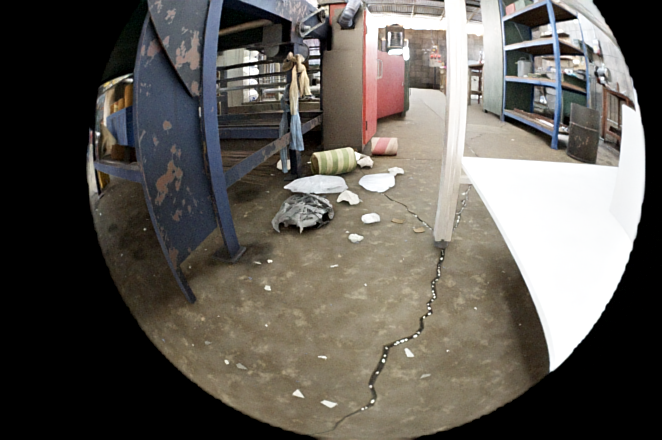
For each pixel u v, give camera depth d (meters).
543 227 0.308
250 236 0.698
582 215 0.319
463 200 0.942
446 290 0.512
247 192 0.982
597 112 1.230
